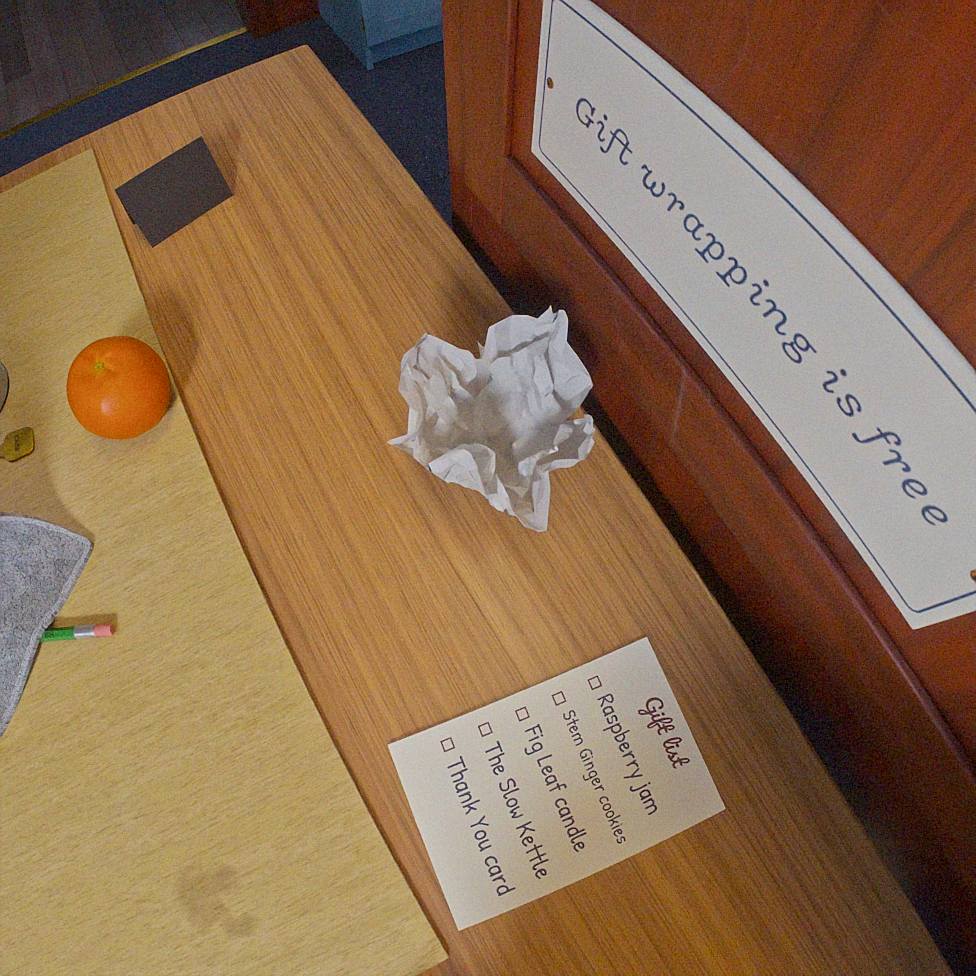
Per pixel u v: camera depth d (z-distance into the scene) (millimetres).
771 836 303
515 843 301
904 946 278
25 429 382
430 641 342
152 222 434
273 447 384
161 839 297
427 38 1904
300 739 318
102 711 320
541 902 292
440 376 331
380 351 409
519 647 341
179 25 2015
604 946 284
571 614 348
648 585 354
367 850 298
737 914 288
